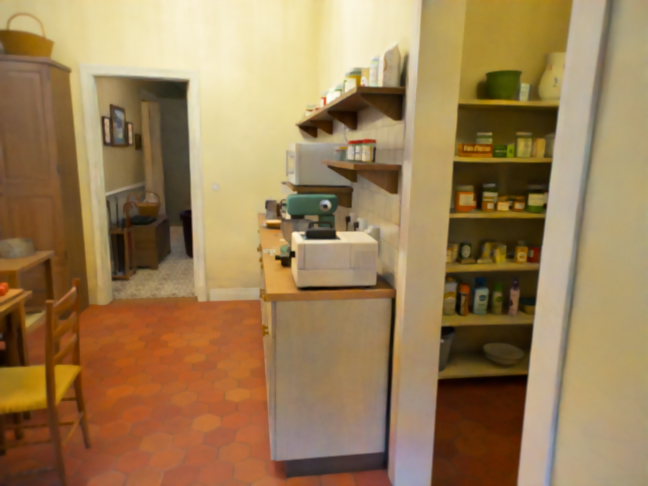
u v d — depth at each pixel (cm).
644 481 77.2
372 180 195.4
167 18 406.4
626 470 80.7
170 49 411.4
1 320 220.9
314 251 195.6
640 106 76.8
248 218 450.6
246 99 429.2
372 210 239.8
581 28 88.2
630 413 79.5
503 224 308.3
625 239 79.8
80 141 414.5
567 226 91.9
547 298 98.3
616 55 81.7
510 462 228.0
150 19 404.5
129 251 564.3
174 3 405.0
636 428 78.4
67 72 396.5
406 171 185.4
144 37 406.5
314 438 210.5
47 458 225.3
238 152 437.2
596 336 86.7
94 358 330.4
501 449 237.7
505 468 223.6
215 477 213.0
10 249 262.2
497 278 315.4
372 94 188.5
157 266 574.4
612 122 82.5
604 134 84.3
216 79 421.9
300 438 209.4
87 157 415.7
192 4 407.3
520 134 274.3
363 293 200.6
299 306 197.2
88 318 407.0
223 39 416.4
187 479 211.6
